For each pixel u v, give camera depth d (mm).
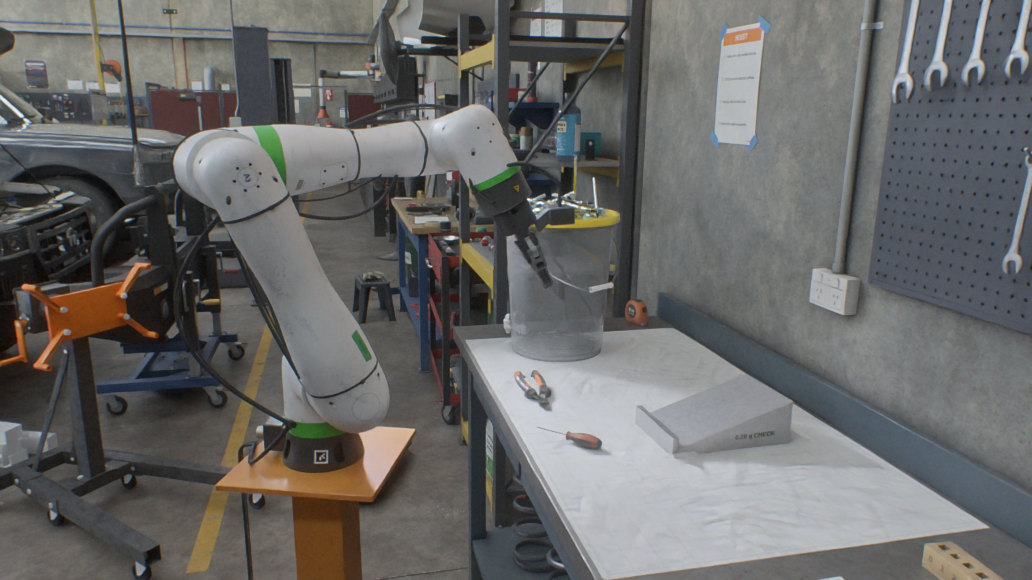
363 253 8422
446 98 6266
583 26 3134
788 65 1742
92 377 2853
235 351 4716
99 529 2571
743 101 1935
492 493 2865
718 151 2077
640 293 2664
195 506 2980
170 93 13986
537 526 2490
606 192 2955
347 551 1476
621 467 1387
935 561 1068
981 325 1249
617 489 1305
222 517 2901
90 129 6647
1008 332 1199
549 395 1725
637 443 1490
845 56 1548
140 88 17244
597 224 1874
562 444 1481
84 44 16779
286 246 1104
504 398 1719
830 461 1423
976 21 1211
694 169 2221
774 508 1248
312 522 1444
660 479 1343
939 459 1309
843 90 1559
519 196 1347
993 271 1198
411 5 5475
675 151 2339
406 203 5474
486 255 3040
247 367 4609
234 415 3877
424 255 4388
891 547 1141
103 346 4987
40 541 2728
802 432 1552
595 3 2981
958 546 1146
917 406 1397
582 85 2538
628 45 2537
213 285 4573
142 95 17287
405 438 1539
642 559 1100
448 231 4257
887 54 1432
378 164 1357
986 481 1215
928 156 1318
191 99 9773
